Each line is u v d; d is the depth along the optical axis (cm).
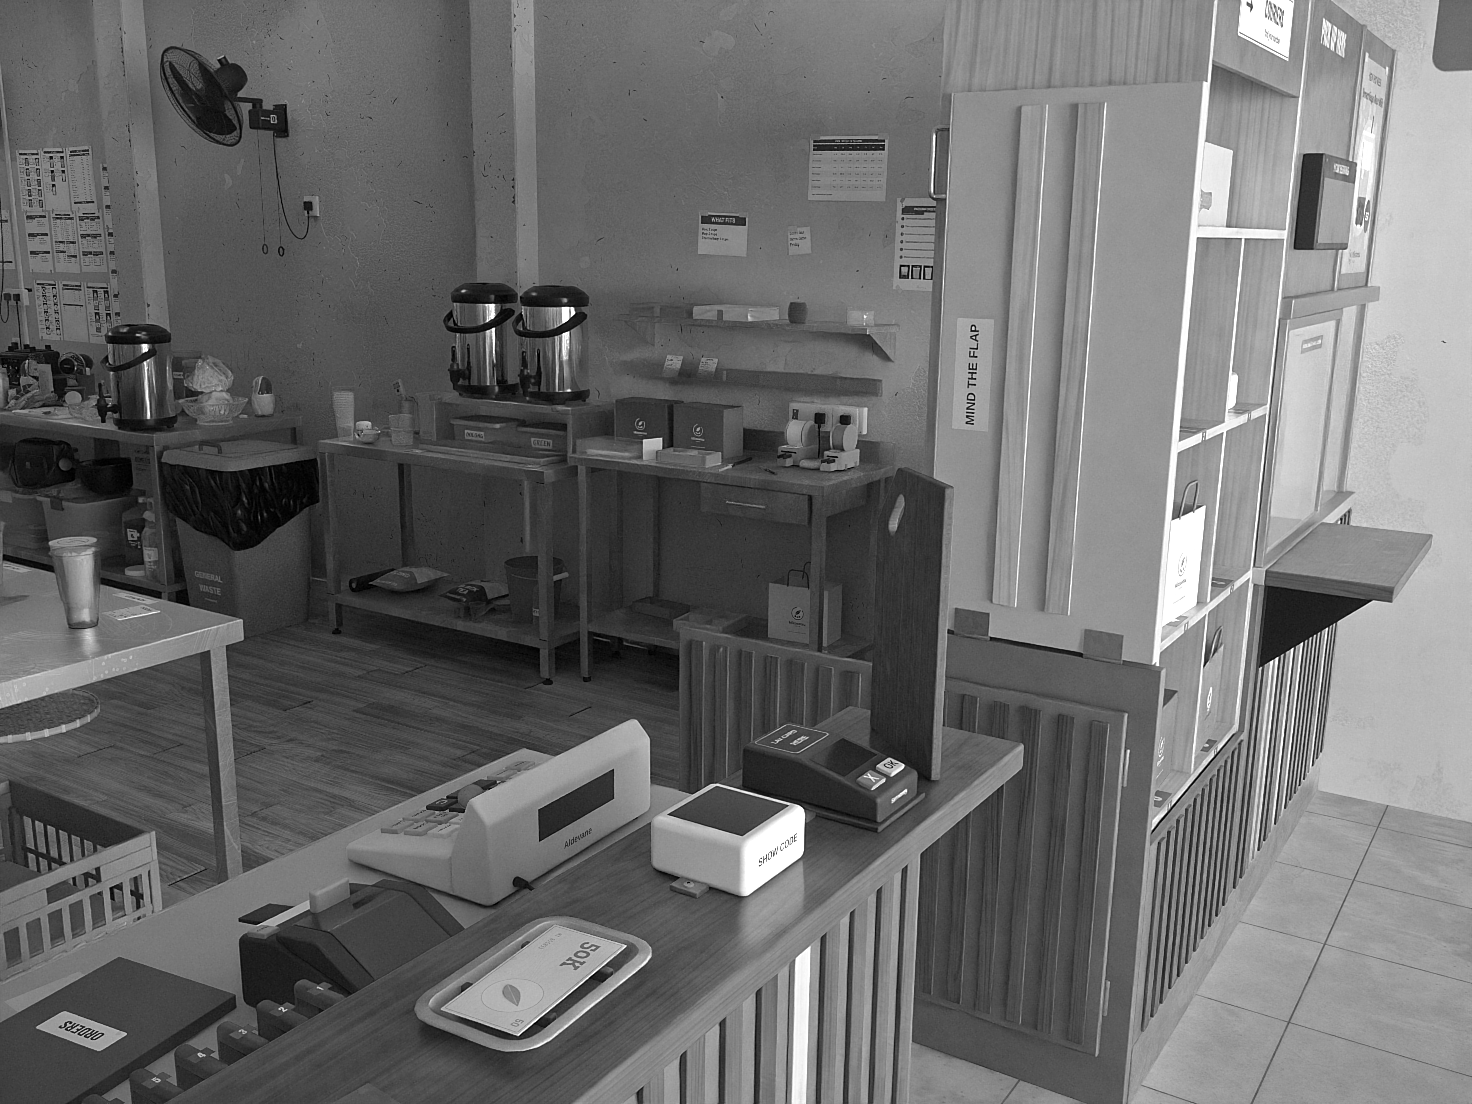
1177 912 273.6
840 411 475.8
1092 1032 256.7
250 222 630.6
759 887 114.5
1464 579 382.4
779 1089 135.6
